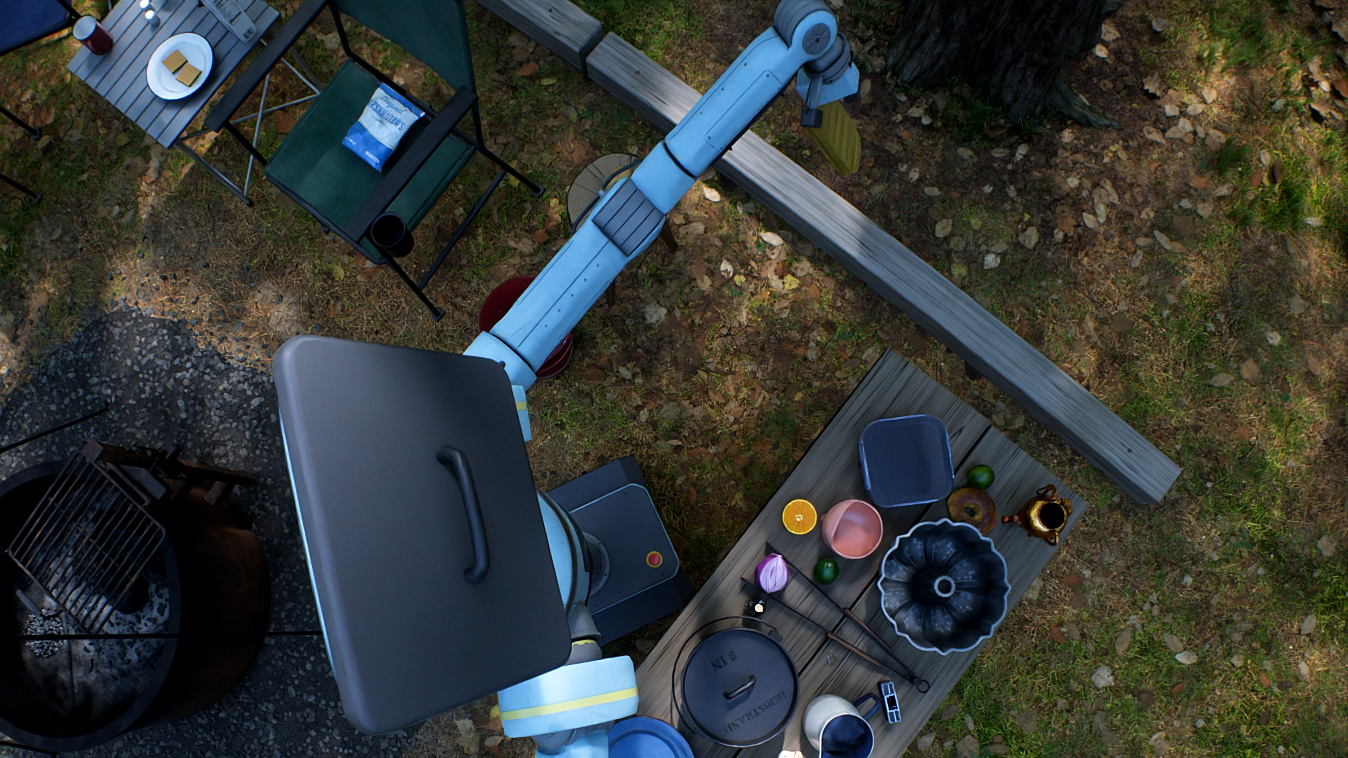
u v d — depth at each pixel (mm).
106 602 1755
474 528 432
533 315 1015
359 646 372
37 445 2304
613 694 954
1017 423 2171
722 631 1270
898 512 1403
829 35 867
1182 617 2118
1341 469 2119
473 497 435
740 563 1411
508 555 478
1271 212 2155
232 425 2272
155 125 1899
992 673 2135
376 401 418
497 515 478
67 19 1957
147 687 1790
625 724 1383
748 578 1408
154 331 2305
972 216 2210
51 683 2017
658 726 1380
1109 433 2071
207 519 2047
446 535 438
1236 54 2197
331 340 403
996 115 2208
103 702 1999
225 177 2224
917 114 2234
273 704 2222
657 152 996
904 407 1413
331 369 398
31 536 2040
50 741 1795
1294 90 2191
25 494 1908
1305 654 2094
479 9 2320
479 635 441
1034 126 2212
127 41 1920
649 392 2225
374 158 1835
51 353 2323
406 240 1671
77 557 1941
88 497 1780
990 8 1924
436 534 432
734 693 1242
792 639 1398
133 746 2232
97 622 2021
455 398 472
